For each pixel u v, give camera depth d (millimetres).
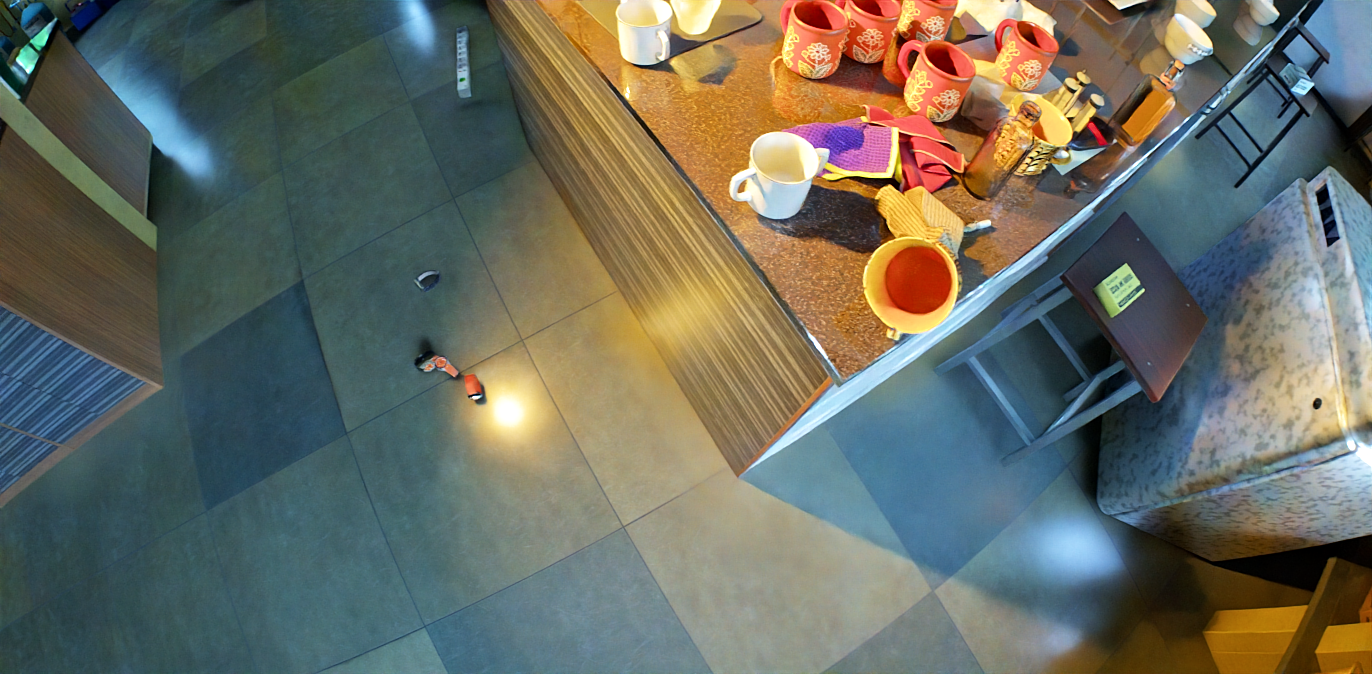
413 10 2277
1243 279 897
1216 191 1816
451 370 1474
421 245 1705
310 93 2065
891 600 1241
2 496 1233
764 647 1209
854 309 599
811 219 649
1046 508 1310
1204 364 974
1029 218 651
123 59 2458
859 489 1368
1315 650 627
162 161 1972
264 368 1534
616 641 1225
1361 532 576
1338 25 1835
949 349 1524
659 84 749
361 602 1252
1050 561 1245
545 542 1331
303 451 1425
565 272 1651
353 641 1205
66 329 1087
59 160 1214
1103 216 1732
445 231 1724
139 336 1461
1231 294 932
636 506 1368
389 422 1464
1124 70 811
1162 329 873
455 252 1690
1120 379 1344
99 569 1217
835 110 726
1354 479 515
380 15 2282
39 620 1094
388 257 1690
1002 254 627
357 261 1688
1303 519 706
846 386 839
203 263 1713
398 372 1526
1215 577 1141
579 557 1315
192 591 1226
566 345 1554
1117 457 1232
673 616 1250
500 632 1232
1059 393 1452
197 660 1135
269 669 1150
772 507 1358
